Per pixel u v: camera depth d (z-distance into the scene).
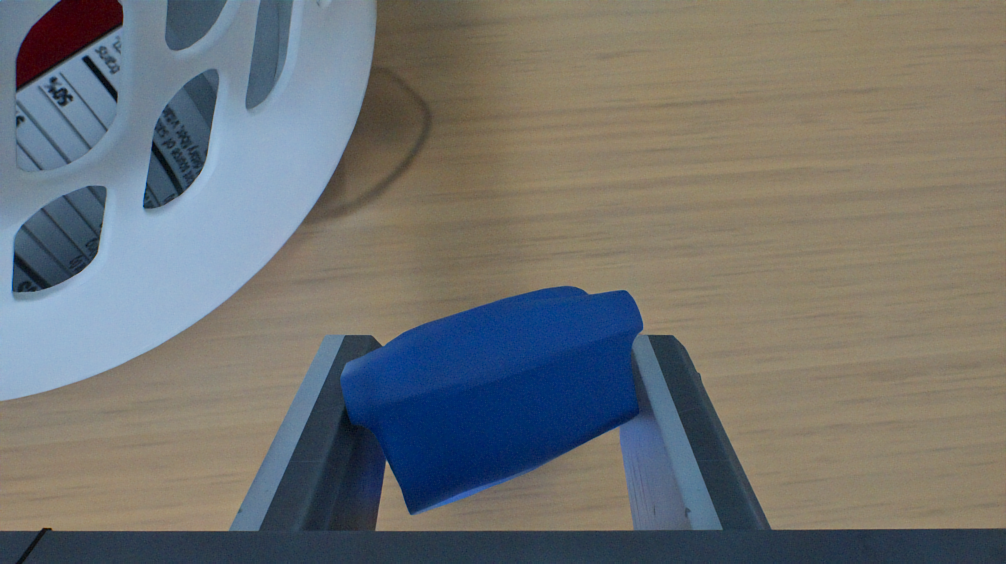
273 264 0.225
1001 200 0.239
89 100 0.166
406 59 0.242
